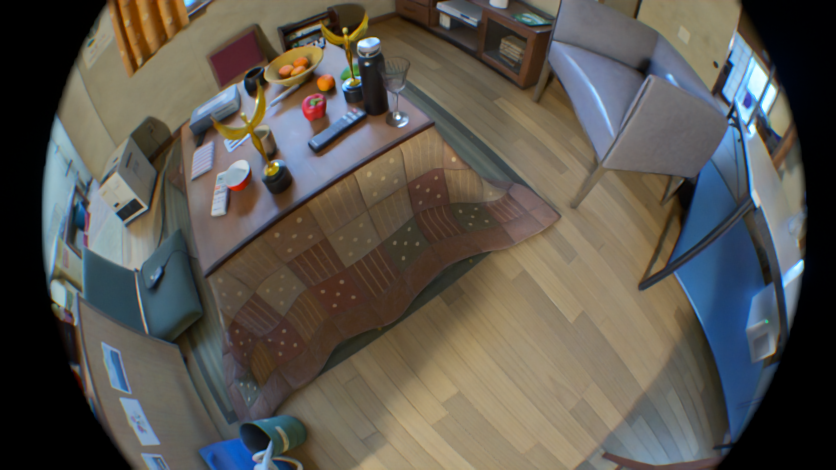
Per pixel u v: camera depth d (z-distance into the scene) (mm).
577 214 1157
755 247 861
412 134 834
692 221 890
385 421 797
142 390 356
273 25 1396
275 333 859
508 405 821
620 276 1024
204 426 569
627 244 1091
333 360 888
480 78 1554
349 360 897
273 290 829
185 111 1344
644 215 1161
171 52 935
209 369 810
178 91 1191
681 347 832
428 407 825
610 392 801
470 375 877
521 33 1207
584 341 912
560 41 1082
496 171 1242
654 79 533
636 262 1050
